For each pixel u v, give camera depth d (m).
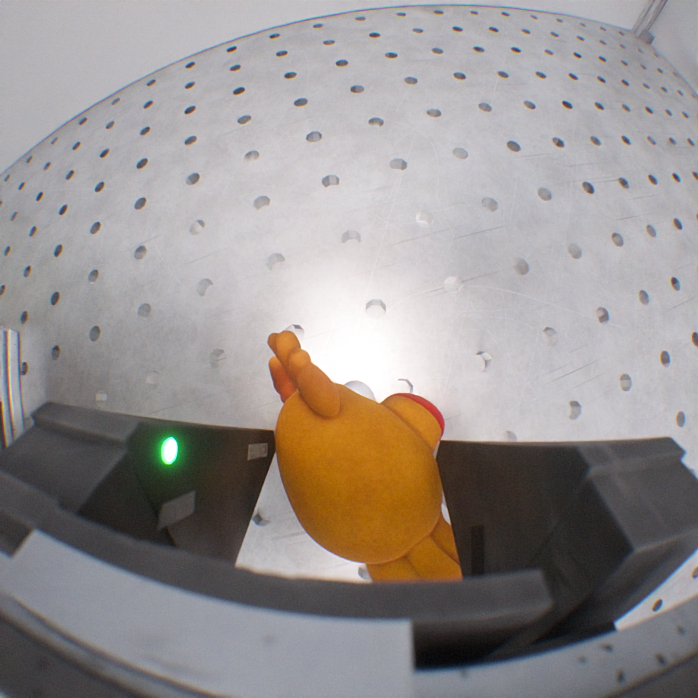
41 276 0.213
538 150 0.215
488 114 0.224
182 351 0.192
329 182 0.222
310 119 0.227
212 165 0.222
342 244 0.202
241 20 0.244
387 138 0.219
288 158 0.219
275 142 0.223
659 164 0.213
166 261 0.206
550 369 0.181
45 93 0.208
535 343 0.184
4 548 0.130
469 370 0.183
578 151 0.215
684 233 0.197
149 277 0.204
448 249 0.199
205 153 0.225
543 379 0.180
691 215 0.201
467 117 0.223
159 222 0.214
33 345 0.200
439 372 0.184
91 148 0.242
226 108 0.236
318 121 0.226
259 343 0.191
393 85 0.233
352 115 0.226
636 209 0.202
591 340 0.183
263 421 0.182
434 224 0.203
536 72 0.240
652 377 0.175
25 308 0.208
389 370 0.185
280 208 0.210
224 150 0.224
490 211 0.204
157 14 0.197
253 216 0.209
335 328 0.191
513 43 0.251
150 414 0.185
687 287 0.187
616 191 0.206
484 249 0.198
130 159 0.232
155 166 0.227
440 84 0.233
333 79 0.238
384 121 0.223
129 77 0.253
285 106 0.232
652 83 0.245
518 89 0.231
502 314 0.189
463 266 0.196
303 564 0.164
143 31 0.208
